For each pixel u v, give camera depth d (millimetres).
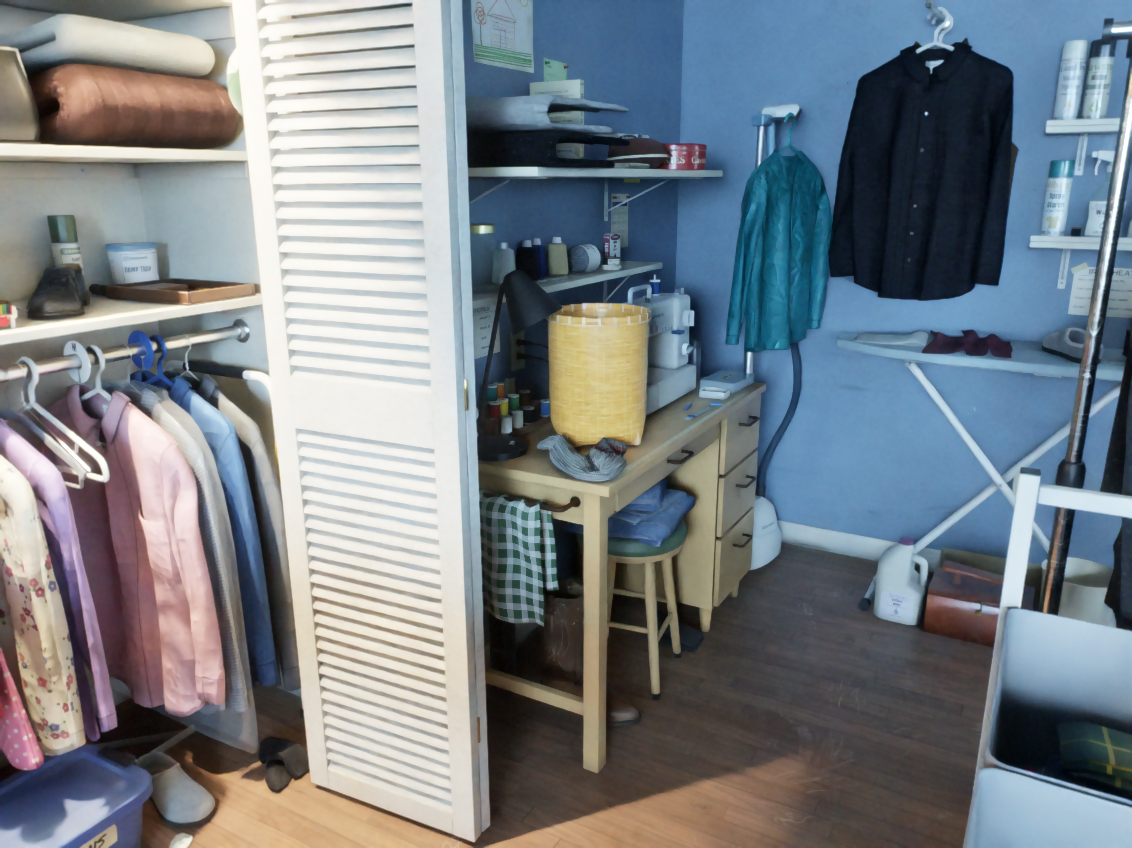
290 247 1665
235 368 2113
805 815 1949
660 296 2560
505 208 2307
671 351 2572
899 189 2750
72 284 1823
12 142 1586
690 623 2793
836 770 2096
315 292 1678
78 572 1605
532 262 2236
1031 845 867
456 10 1436
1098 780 997
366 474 1730
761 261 2697
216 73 2013
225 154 1924
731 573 2754
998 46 2673
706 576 2668
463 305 1562
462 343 1582
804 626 2771
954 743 2195
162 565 1880
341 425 1715
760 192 2644
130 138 1790
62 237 2009
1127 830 820
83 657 1677
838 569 3174
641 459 2029
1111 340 2712
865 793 2018
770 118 2772
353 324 1665
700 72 3144
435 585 1733
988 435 2956
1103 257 1306
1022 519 1176
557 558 2830
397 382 1644
